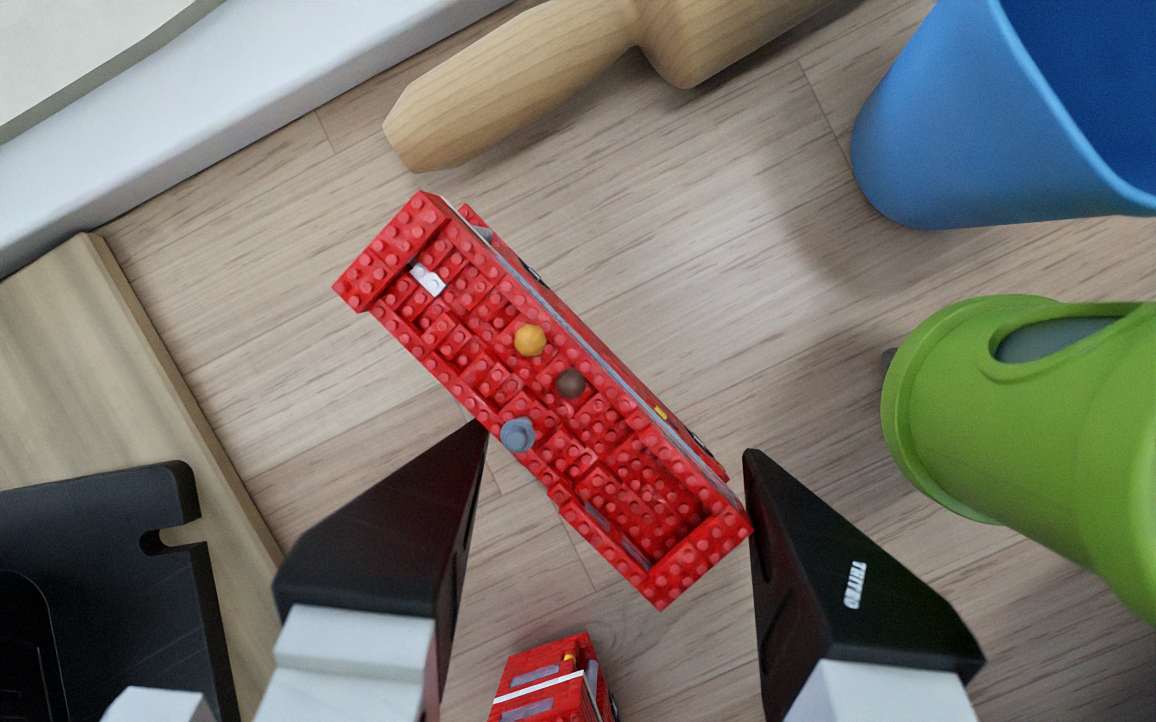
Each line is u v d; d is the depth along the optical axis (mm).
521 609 216
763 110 206
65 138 200
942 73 129
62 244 213
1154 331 87
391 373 216
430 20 196
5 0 193
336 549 108
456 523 119
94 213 210
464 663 218
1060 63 171
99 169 200
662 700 214
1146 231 200
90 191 201
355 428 218
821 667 103
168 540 213
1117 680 205
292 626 99
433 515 120
